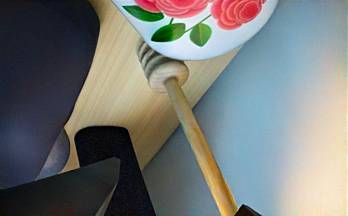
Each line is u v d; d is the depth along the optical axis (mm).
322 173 145
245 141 189
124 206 172
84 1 119
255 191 180
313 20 153
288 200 160
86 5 120
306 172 153
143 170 283
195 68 191
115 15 140
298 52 161
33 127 109
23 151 112
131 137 227
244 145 190
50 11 105
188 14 100
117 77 173
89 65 121
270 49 177
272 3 111
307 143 154
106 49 154
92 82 169
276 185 168
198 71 194
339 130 139
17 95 102
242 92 194
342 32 139
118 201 173
